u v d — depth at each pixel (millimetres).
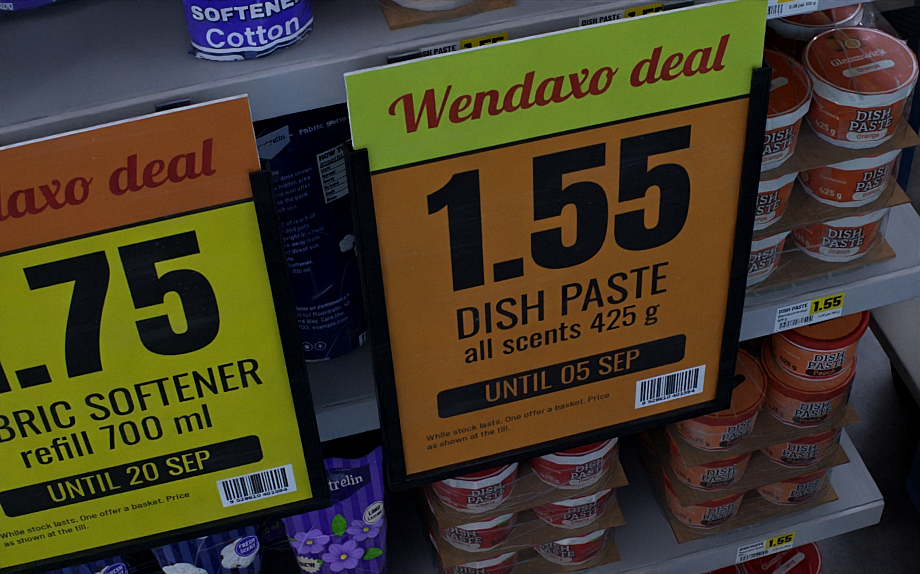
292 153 1109
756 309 1271
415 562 1541
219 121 924
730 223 1115
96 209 946
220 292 1026
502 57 949
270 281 1024
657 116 1020
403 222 1026
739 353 1456
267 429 1138
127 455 1117
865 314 1396
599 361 1187
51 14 1035
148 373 1062
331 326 1221
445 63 940
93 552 1180
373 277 1047
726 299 1176
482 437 1215
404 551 1552
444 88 954
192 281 1012
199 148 935
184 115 914
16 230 940
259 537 1376
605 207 1068
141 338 1036
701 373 1234
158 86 963
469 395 1173
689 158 1056
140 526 1180
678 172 1063
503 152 1006
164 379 1070
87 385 1054
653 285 1141
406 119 964
